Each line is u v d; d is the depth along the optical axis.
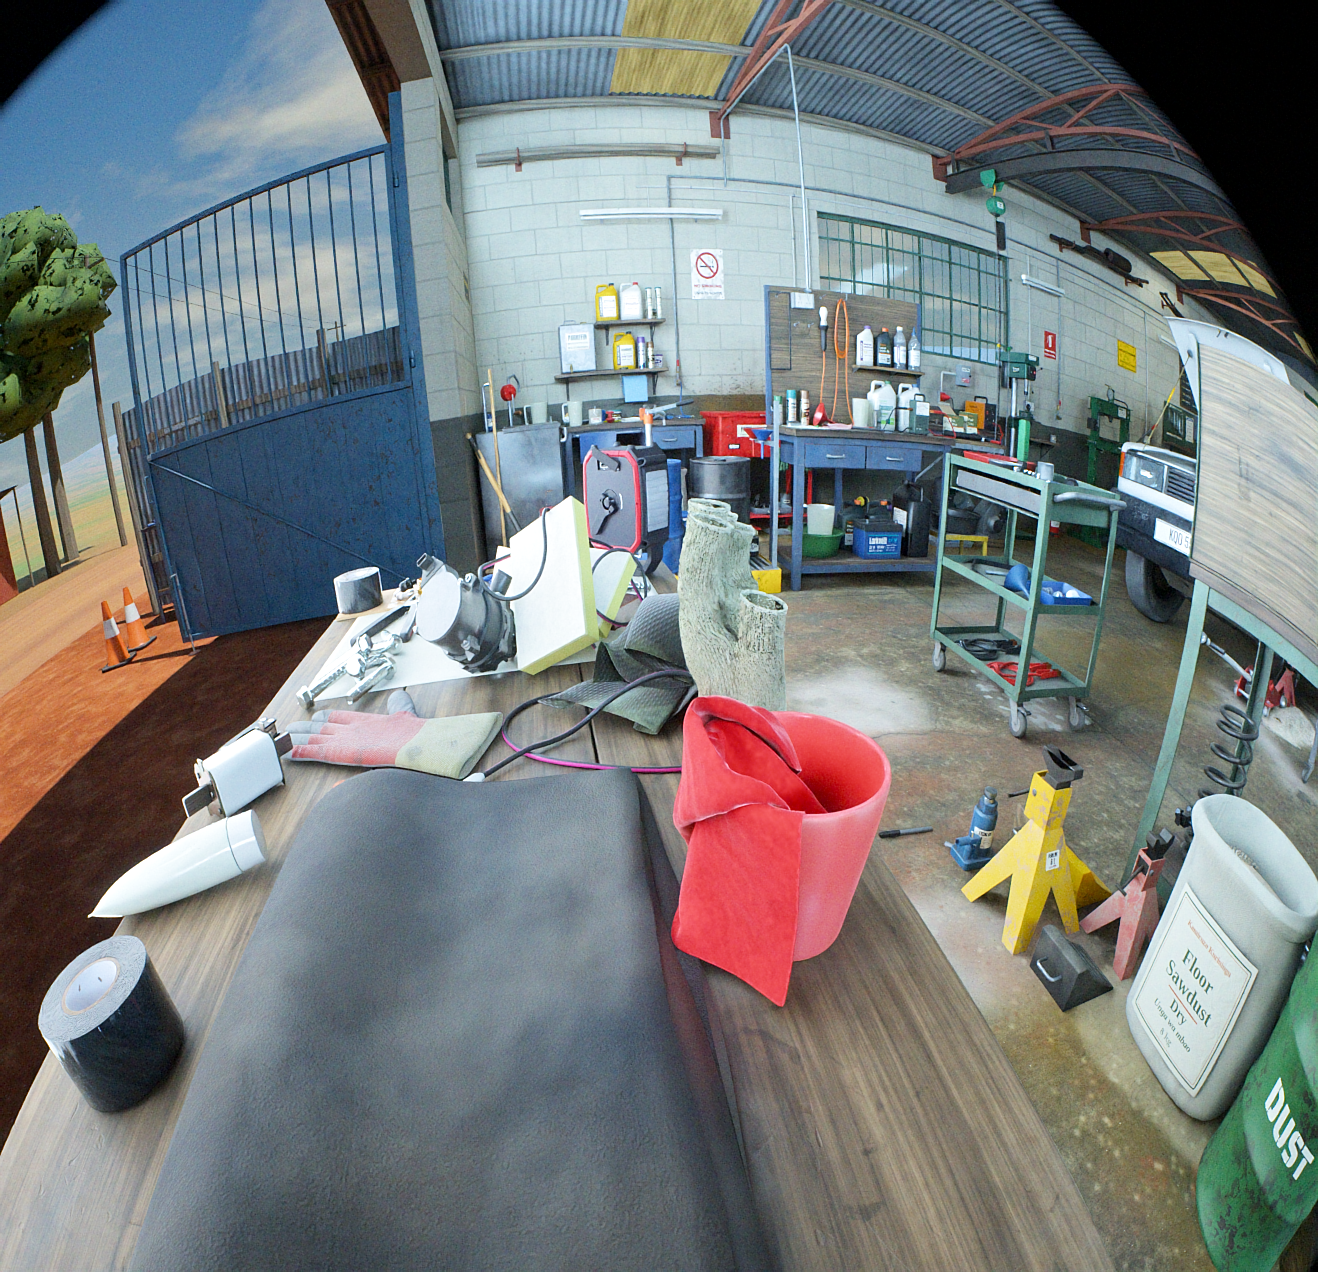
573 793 0.488
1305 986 0.548
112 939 0.331
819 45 2.827
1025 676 2.086
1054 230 4.218
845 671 2.787
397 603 1.042
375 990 0.326
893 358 3.569
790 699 2.585
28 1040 1.359
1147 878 1.190
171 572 3.896
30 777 2.809
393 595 1.091
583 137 4.056
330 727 0.638
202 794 0.518
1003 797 1.899
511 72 3.360
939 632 2.635
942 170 4.079
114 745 2.970
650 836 0.451
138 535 5.228
